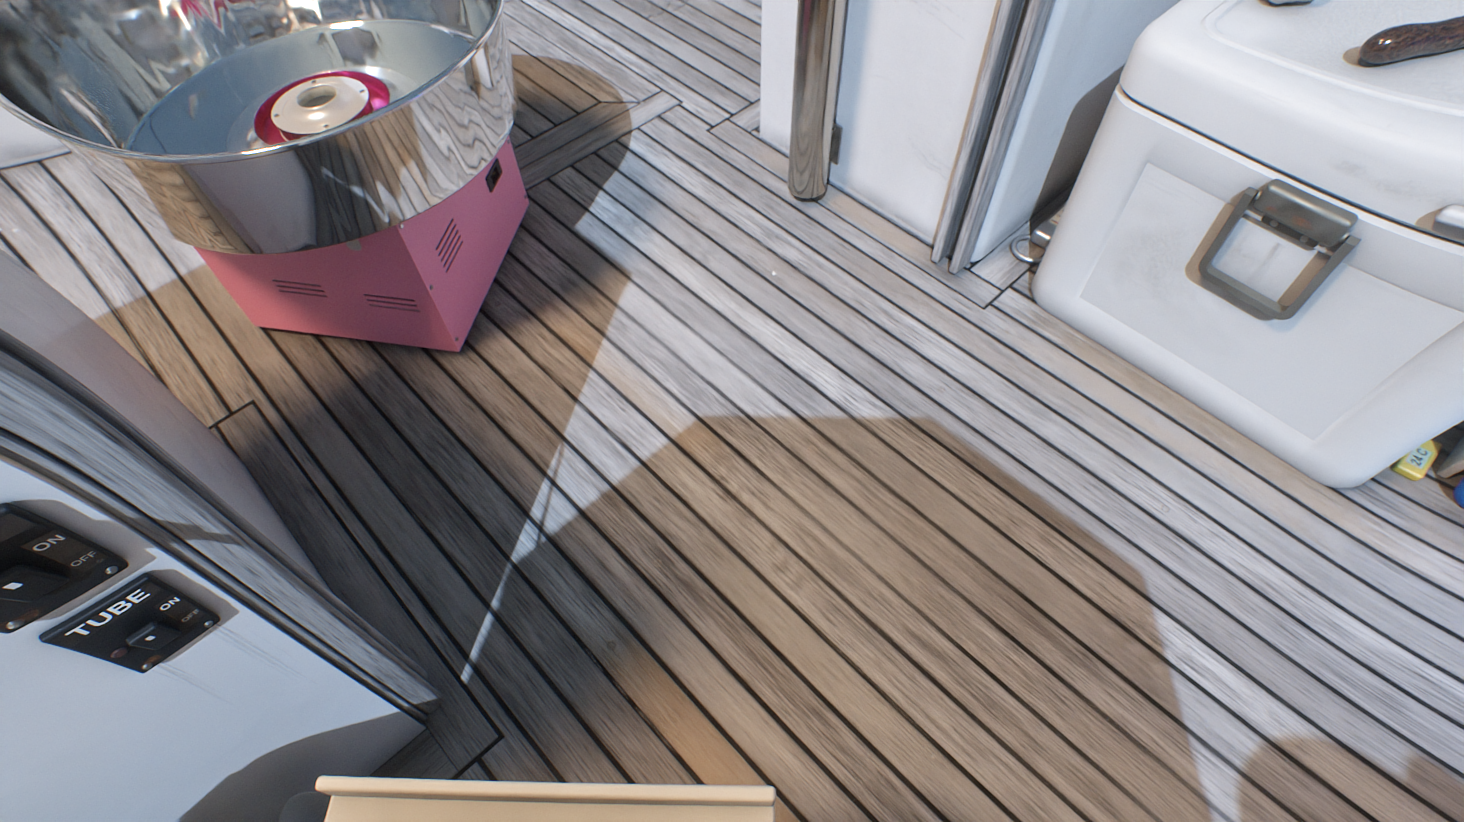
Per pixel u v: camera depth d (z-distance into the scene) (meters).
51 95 0.873
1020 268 1.191
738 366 1.087
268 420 1.042
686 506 0.960
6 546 0.375
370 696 0.697
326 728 0.677
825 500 0.964
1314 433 0.933
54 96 0.877
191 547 0.464
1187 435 1.015
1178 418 1.031
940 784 0.780
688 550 0.927
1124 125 0.879
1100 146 0.923
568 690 0.836
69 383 0.390
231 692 0.558
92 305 1.162
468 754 0.799
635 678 0.842
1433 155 0.700
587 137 1.384
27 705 0.449
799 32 1.035
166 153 0.955
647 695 0.832
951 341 1.110
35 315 0.600
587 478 0.985
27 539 0.379
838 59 1.068
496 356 1.100
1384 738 0.803
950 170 1.106
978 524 0.944
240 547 0.487
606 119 1.415
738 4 1.638
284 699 0.608
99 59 0.944
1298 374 0.904
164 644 0.471
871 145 1.190
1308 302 0.846
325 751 0.698
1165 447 1.005
